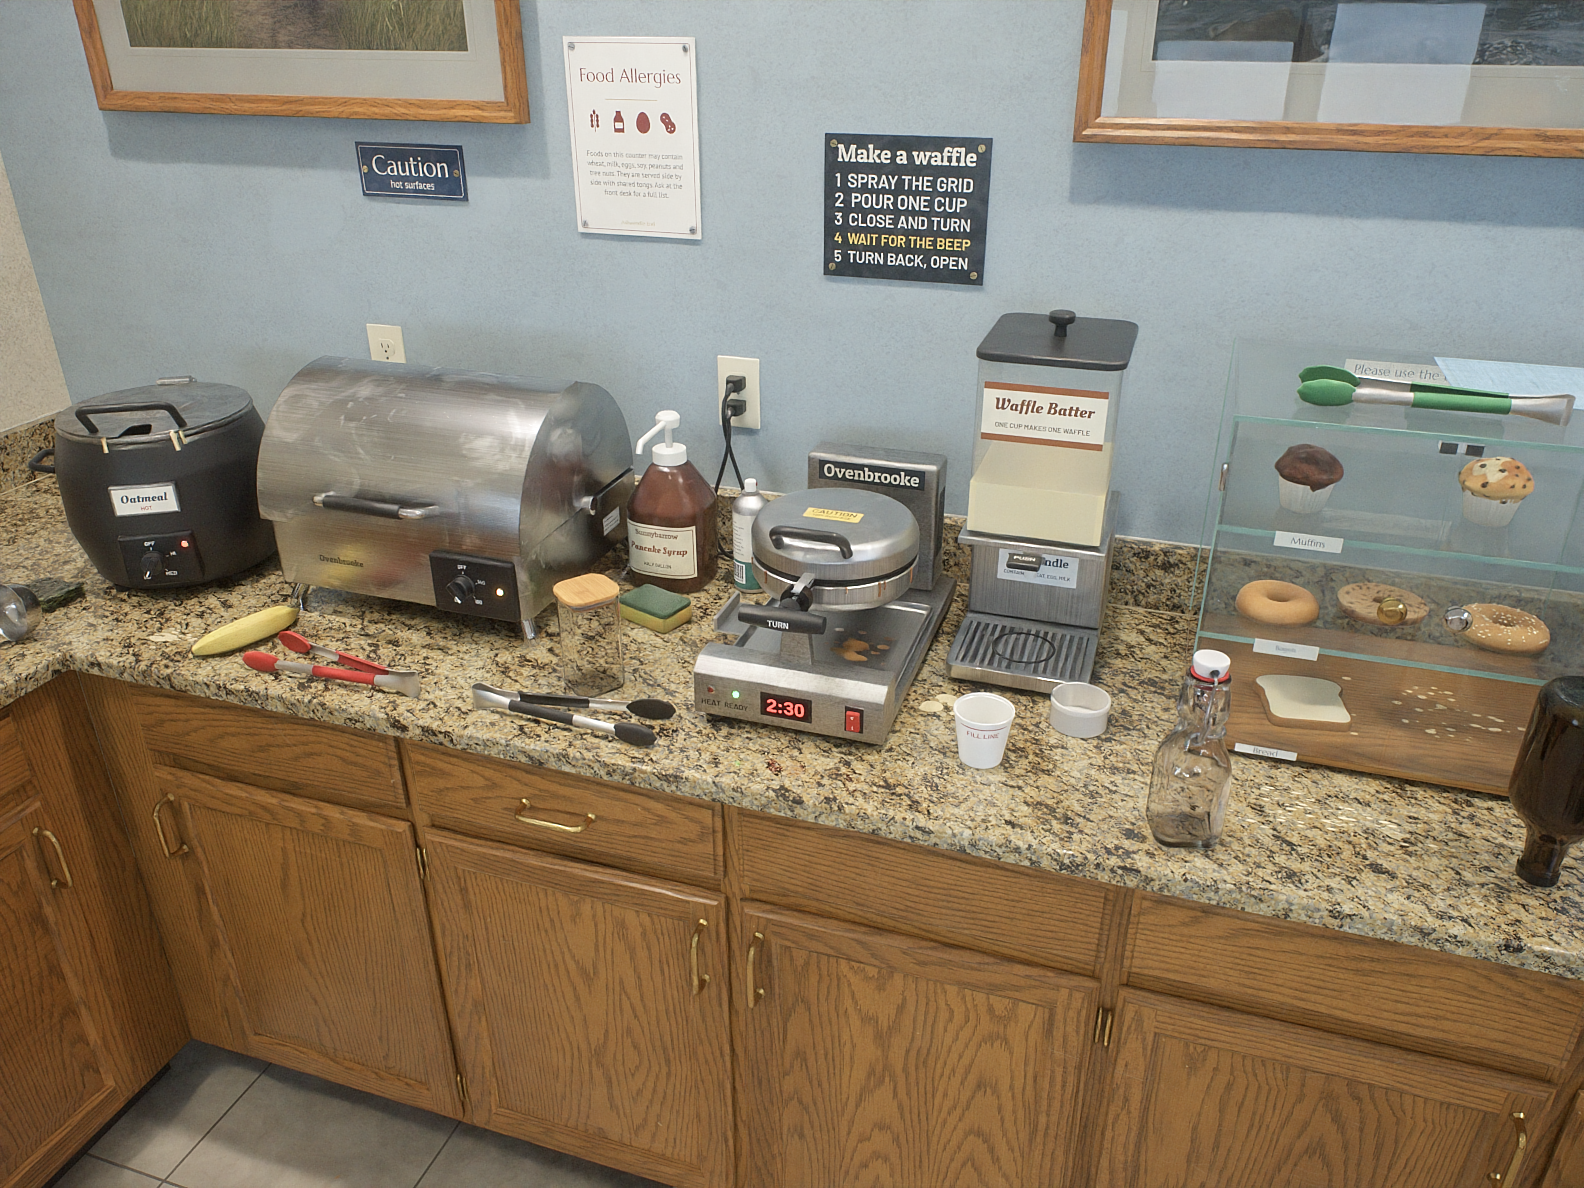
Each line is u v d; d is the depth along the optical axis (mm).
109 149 2087
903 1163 1614
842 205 1715
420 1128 2044
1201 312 1625
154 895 1944
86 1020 1848
